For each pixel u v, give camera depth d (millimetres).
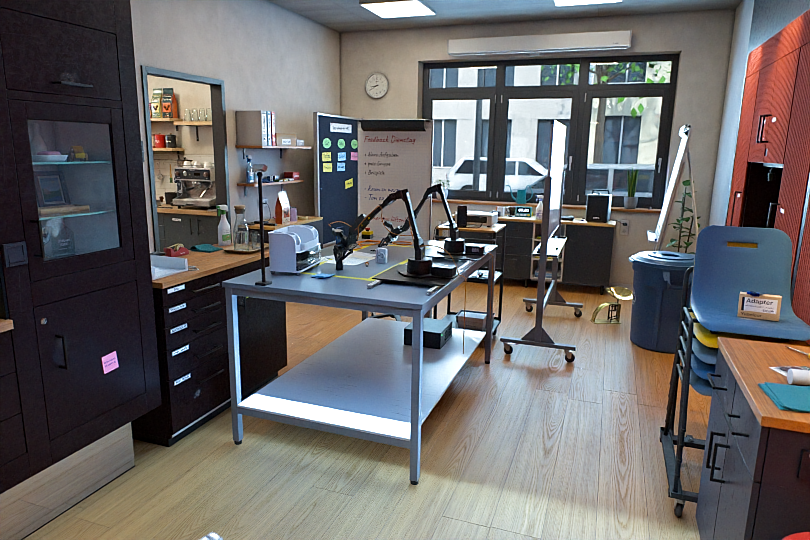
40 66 2053
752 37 4213
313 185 6811
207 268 3054
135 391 2610
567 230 6174
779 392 1646
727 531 1793
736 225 4178
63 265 2208
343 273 3040
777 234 2565
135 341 2584
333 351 3729
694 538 2319
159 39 4368
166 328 2787
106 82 2321
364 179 4855
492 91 6797
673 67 6096
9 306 2019
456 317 4752
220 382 3218
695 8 5672
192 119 6214
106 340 2431
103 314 2405
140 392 2639
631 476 2756
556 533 2337
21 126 2006
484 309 5606
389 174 4741
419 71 6916
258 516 2414
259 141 5261
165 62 4445
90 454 2523
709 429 2203
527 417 3349
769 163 3773
